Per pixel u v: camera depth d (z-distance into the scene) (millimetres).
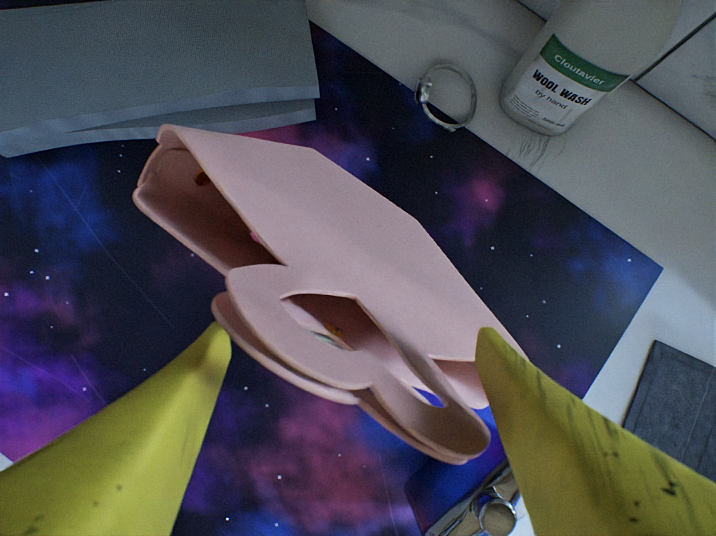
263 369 418
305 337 86
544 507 73
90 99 386
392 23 461
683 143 462
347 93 449
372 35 459
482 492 308
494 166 447
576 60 340
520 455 83
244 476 407
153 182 133
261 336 79
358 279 127
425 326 131
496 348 101
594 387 432
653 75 443
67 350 412
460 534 306
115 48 393
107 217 426
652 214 452
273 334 81
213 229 160
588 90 363
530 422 80
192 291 422
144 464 65
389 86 451
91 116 389
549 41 345
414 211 439
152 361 414
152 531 67
